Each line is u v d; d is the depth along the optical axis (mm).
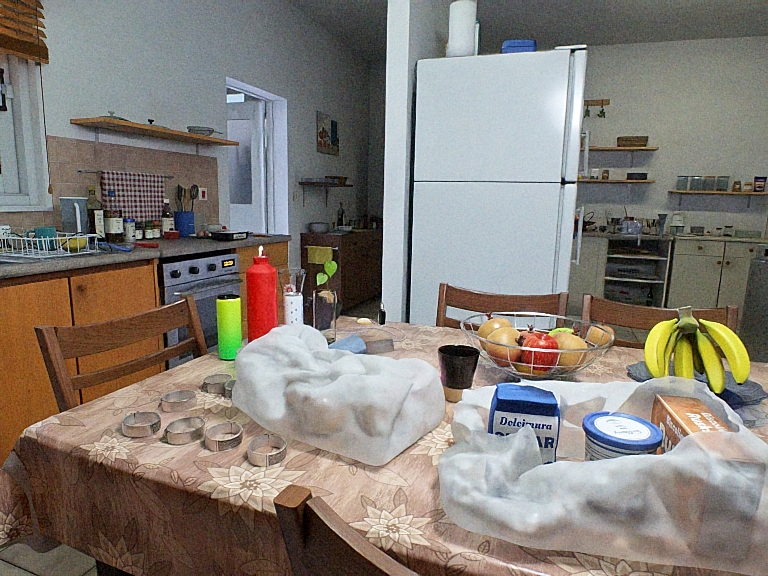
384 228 2225
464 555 546
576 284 5118
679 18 4340
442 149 2044
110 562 782
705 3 3990
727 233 4950
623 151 5268
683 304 4813
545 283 1991
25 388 1738
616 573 519
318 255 4671
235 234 2868
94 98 2551
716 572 519
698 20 4365
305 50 4563
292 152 4498
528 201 1961
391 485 680
